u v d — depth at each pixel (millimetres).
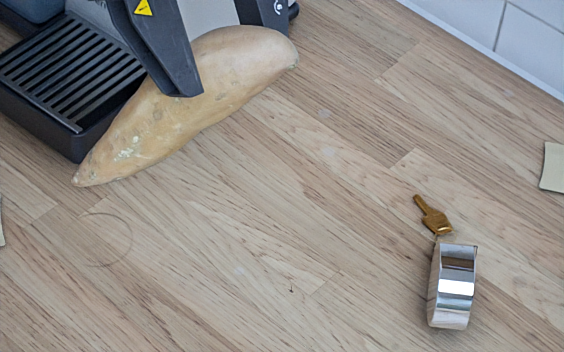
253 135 1234
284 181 1196
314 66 1307
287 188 1190
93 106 1171
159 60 771
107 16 1225
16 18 1278
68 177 1179
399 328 1091
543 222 1186
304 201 1181
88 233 1136
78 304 1083
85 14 1248
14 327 1062
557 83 1296
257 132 1237
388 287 1120
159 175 1189
